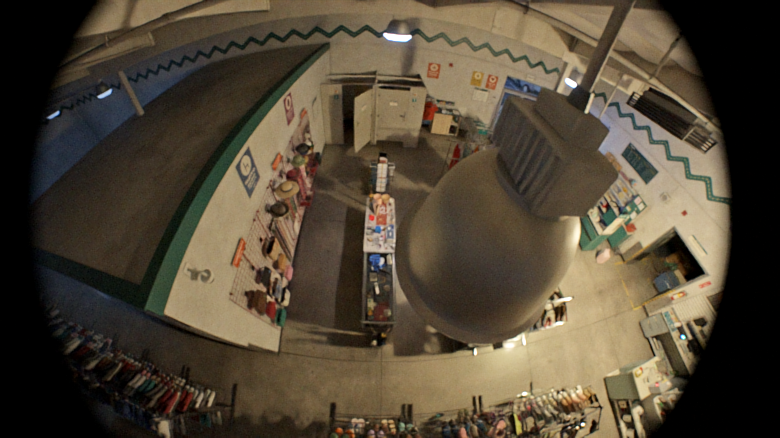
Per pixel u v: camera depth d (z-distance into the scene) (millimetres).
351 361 3468
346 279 4489
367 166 6648
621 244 4907
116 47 1456
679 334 2355
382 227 4219
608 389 2523
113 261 1098
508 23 2223
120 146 2273
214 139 2182
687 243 2657
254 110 2556
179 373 2698
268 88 3137
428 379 3282
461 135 8175
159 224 1394
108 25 491
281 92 3223
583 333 3544
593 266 4708
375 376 3312
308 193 5047
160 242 1264
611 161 5175
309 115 5112
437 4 2093
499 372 3273
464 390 3109
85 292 3055
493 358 3468
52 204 1374
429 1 2155
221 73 4259
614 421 2113
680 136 1283
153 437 1773
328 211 5545
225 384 2819
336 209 5596
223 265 2091
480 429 1760
